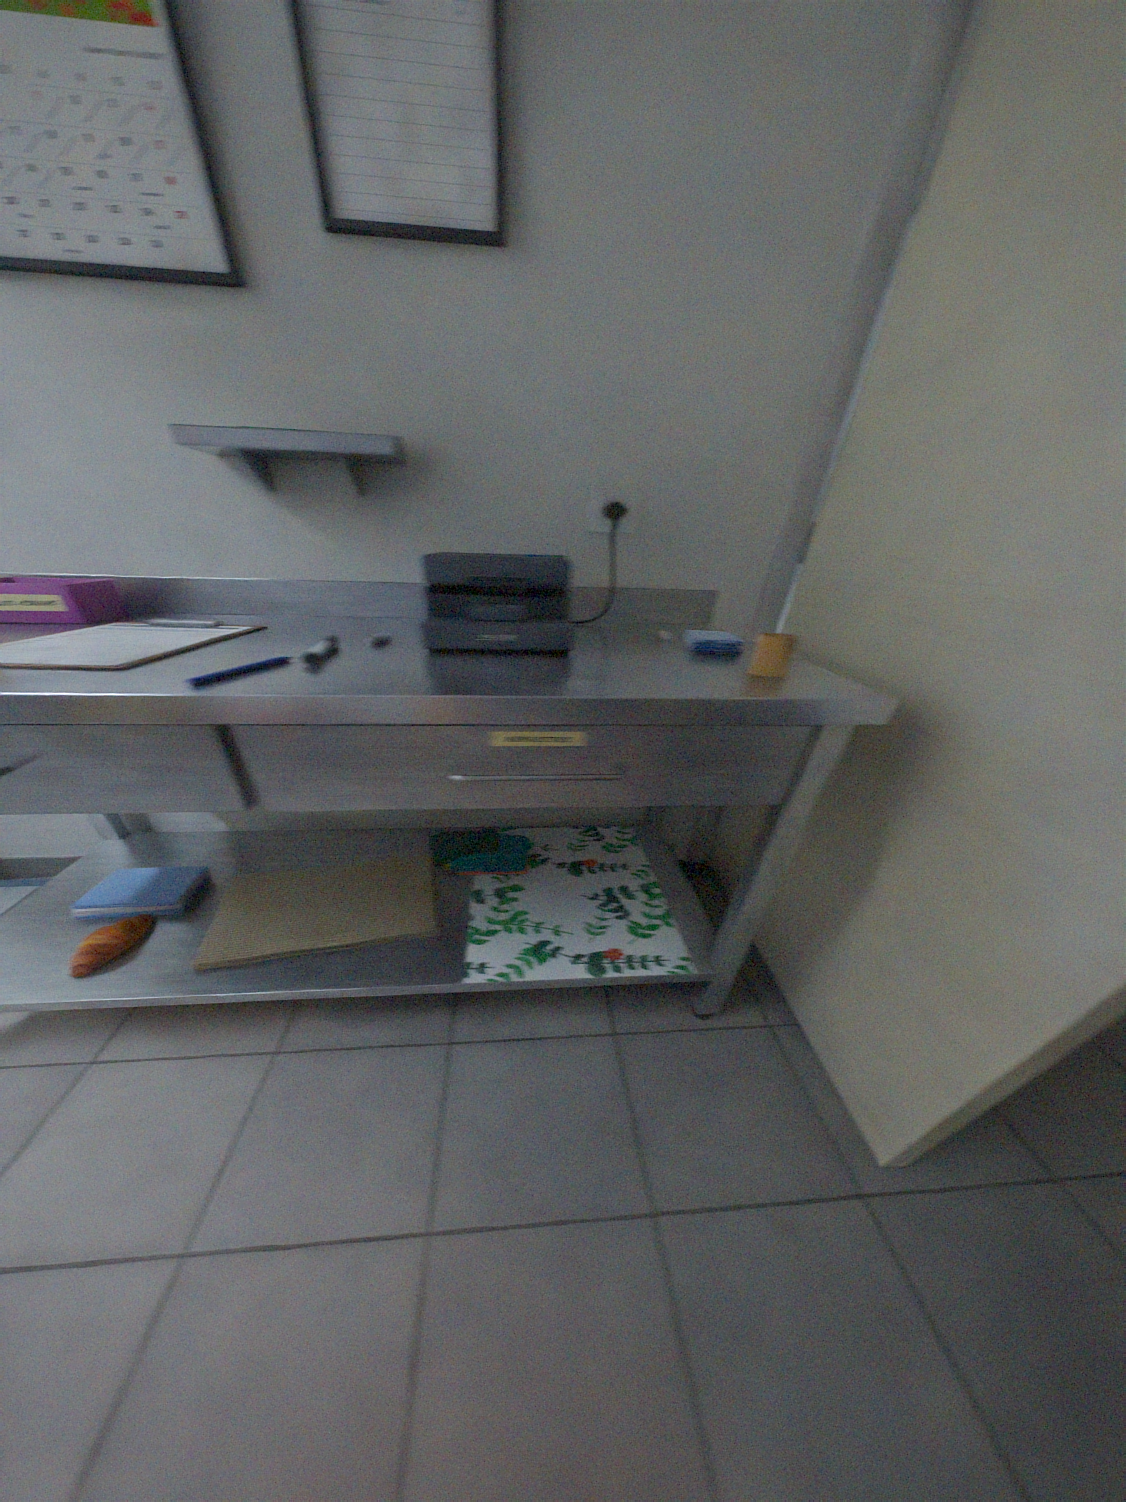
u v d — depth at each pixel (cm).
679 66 61.7
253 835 125.2
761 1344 58.9
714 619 105.2
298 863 115.1
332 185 65.0
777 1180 74.4
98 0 55.6
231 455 81.0
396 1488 49.3
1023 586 54.8
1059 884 50.8
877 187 69.2
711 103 63.7
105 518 86.1
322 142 62.8
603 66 61.3
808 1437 52.9
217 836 124.3
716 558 97.7
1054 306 51.8
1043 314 52.9
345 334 74.2
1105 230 47.3
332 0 56.7
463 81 60.8
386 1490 49.1
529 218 68.5
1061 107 51.3
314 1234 67.0
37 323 71.1
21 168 62.3
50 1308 59.9
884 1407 54.9
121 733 50.9
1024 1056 54.1
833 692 55.7
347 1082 85.8
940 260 66.3
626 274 72.6
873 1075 77.4
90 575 89.7
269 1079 85.9
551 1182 73.3
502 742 55.0
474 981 85.6
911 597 70.7
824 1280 64.3
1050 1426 54.0
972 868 60.7
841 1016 85.4
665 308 75.1
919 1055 68.5
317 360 75.7
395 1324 59.5
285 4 57.1
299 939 91.1
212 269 68.7
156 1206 69.3
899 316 73.6
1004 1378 57.1
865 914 79.6
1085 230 49.0
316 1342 58.0
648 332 76.6
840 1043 85.6
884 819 75.6
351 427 81.0
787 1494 49.6
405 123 62.4
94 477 82.4
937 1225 69.9
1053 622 51.6
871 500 79.2
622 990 105.3
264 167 64.1
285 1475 49.8
